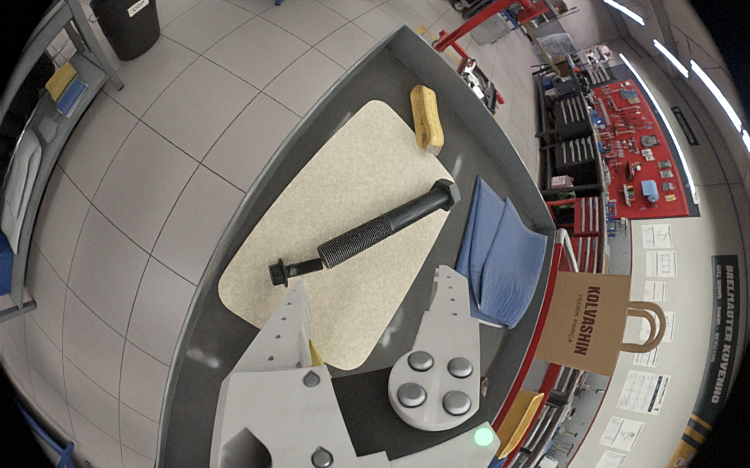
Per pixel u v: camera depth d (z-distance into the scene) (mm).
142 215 608
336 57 1043
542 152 2530
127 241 565
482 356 290
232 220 108
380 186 203
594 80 2154
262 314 151
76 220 390
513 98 2173
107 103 430
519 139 2096
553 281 360
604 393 915
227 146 798
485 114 243
